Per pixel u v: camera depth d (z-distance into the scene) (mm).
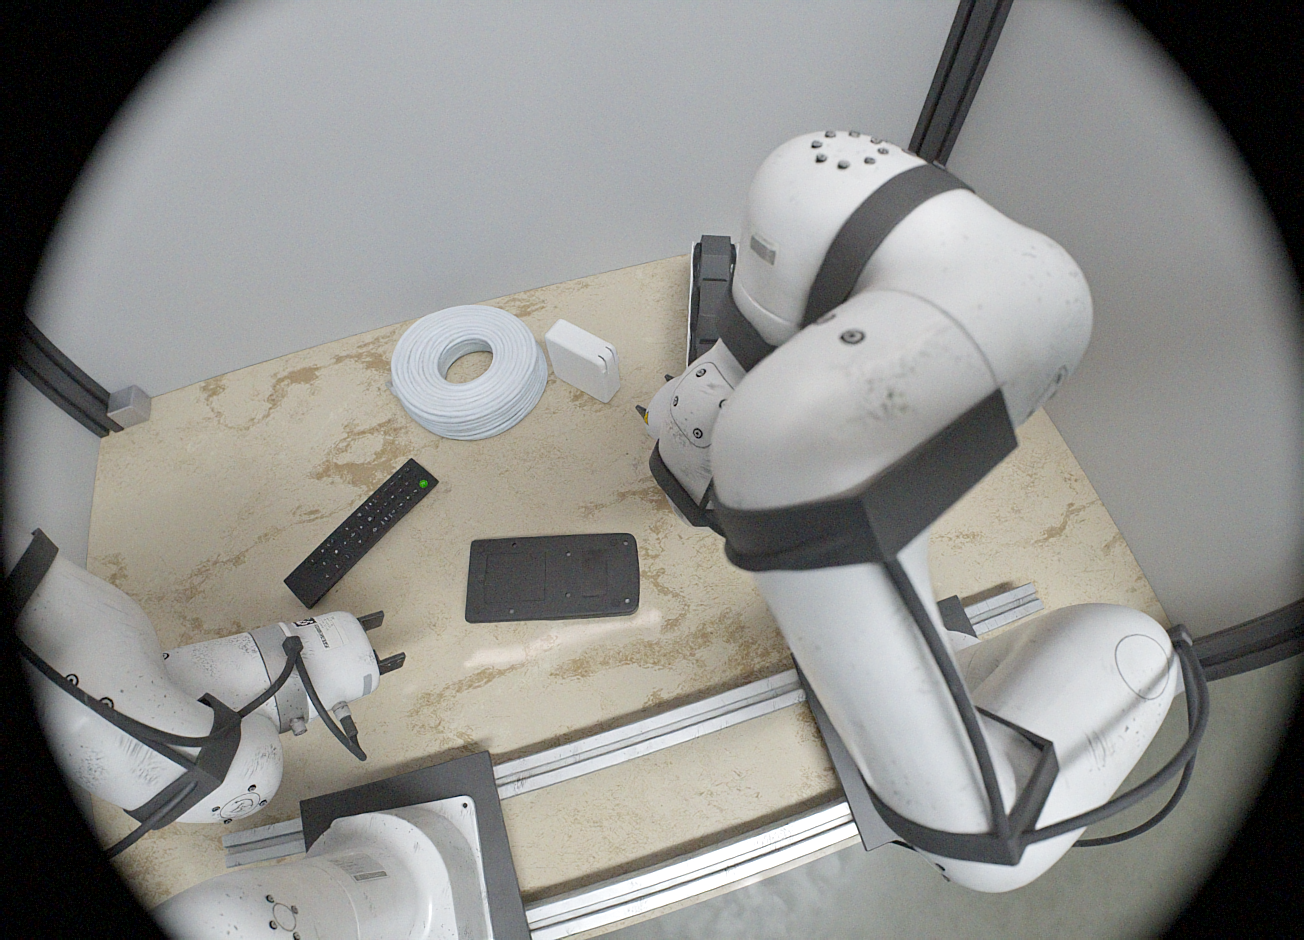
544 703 544
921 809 215
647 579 596
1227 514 481
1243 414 442
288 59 430
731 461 190
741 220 765
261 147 487
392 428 671
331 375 704
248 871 256
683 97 585
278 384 699
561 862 487
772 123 644
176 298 587
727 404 199
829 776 518
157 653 283
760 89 600
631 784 515
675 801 509
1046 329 193
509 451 659
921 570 182
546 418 677
